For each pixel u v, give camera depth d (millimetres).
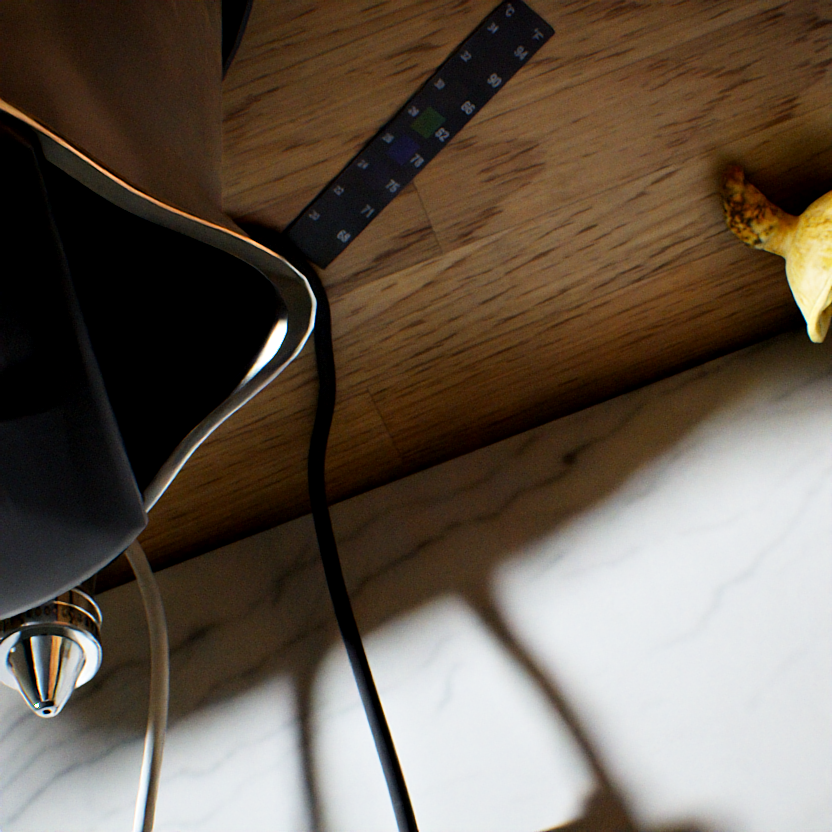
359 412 560
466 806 476
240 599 565
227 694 536
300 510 587
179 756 523
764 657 481
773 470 531
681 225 534
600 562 526
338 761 502
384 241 512
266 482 574
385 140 485
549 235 525
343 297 524
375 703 481
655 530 529
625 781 466
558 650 506
